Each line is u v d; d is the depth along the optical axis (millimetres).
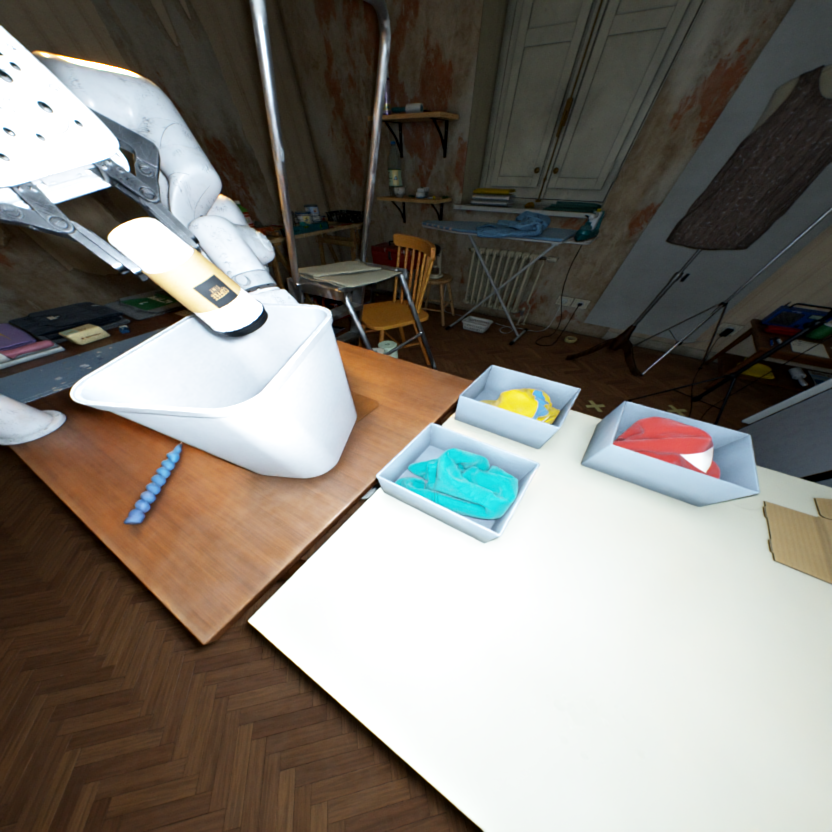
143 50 1365
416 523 445
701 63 1158
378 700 300
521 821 245
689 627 346
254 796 647
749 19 1046
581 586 380
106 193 1513
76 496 480
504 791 257
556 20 1361
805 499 477
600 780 261
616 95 1451
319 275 891
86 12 1207
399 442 572
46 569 1004
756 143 998
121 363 305
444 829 615
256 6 420
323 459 454
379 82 632
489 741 279
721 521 448
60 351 837
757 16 1035
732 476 439
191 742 707
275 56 1735
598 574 390
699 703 298
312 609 360
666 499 477
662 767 267
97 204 1508
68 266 1546
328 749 698
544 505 468
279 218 2259
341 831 613
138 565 399
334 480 504
